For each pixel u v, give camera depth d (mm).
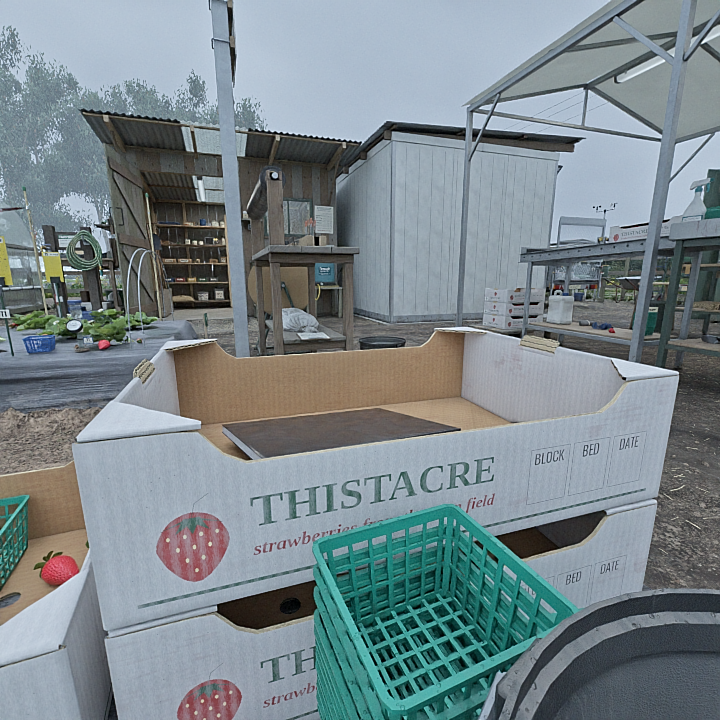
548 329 3196
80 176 41572
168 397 451
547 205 5712
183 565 240
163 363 437
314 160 5882
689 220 2104
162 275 6869
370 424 468
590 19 2450
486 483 303
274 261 1961
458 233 5325
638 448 350
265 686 277
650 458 359
